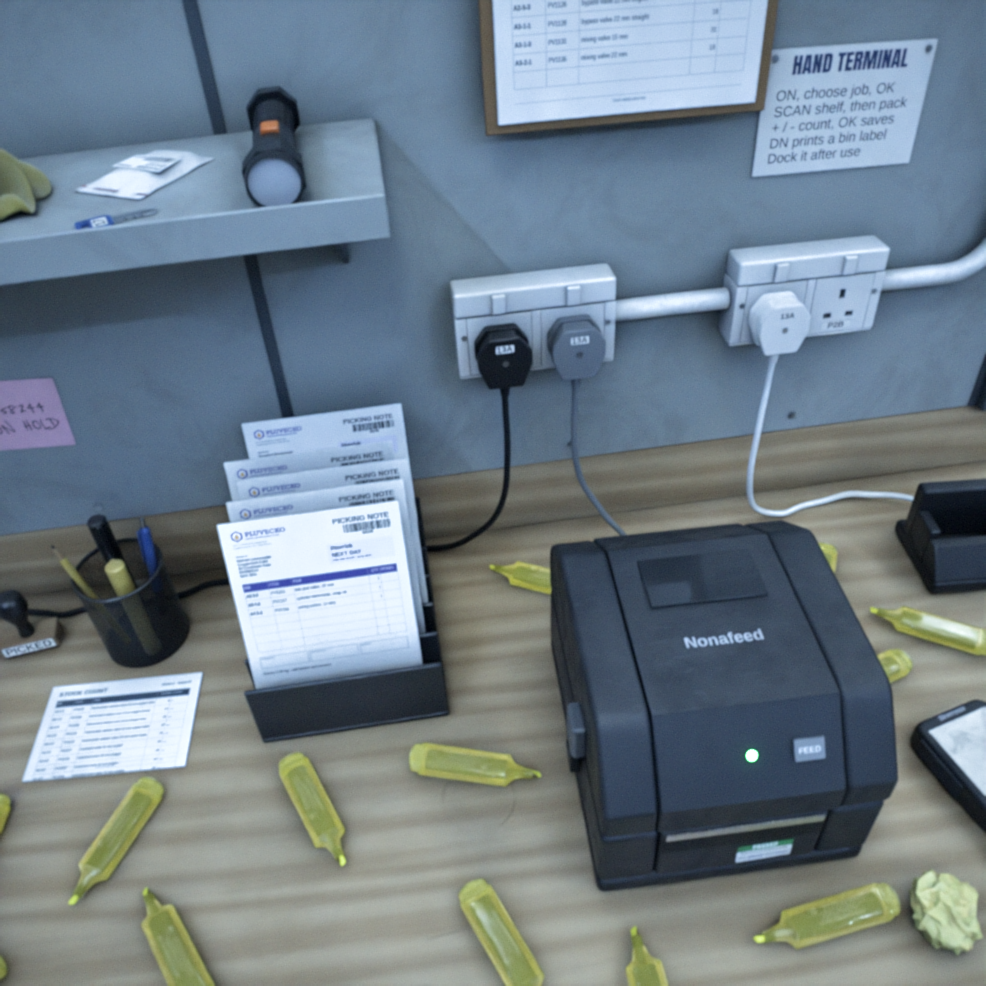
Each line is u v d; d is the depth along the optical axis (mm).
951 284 857
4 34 597
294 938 645
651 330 840
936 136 754
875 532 947
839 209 786
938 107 737
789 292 793
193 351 780
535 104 665
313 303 768
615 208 754
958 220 811
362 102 666
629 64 656
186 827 719
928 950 614
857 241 797
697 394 898
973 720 728
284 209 514
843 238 803
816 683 592
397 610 748
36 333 745
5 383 769
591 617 644
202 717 804
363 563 727
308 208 516
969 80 725
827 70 701
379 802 730
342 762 761
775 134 730
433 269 765
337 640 751
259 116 593
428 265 762
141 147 651
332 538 716
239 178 586
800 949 621
